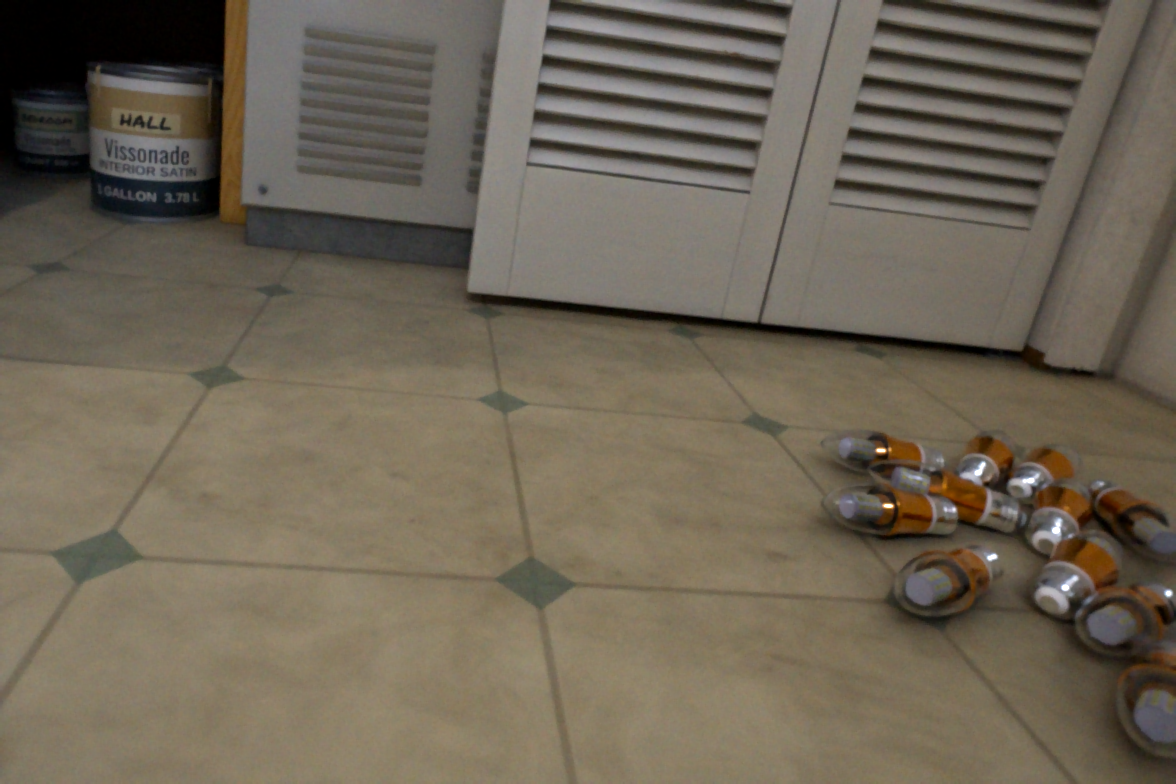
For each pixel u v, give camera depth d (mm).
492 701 344
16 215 972
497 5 910
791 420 690
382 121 941
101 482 459
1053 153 885
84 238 918
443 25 912
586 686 360
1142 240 886
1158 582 517
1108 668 425
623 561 456
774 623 421
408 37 912
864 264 907
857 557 494
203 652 347
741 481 570
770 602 438
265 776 294
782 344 899
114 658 337
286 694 332
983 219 904
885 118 864
